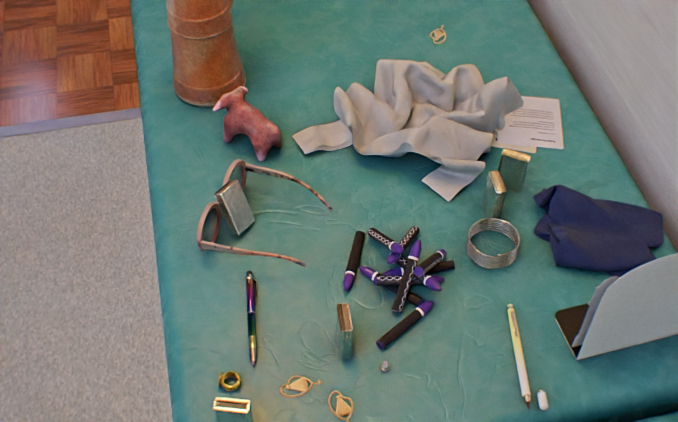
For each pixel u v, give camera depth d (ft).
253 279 3.511
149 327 6.144
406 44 4.544
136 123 7.496
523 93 4.313
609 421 3.289
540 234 3.700
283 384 3.229
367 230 3.715
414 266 3.442
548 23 4.898
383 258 3.619
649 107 3.954
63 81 7.832
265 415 3.148
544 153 4.043
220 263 3.588
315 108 4.210
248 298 3.438
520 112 4.215
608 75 4.293
